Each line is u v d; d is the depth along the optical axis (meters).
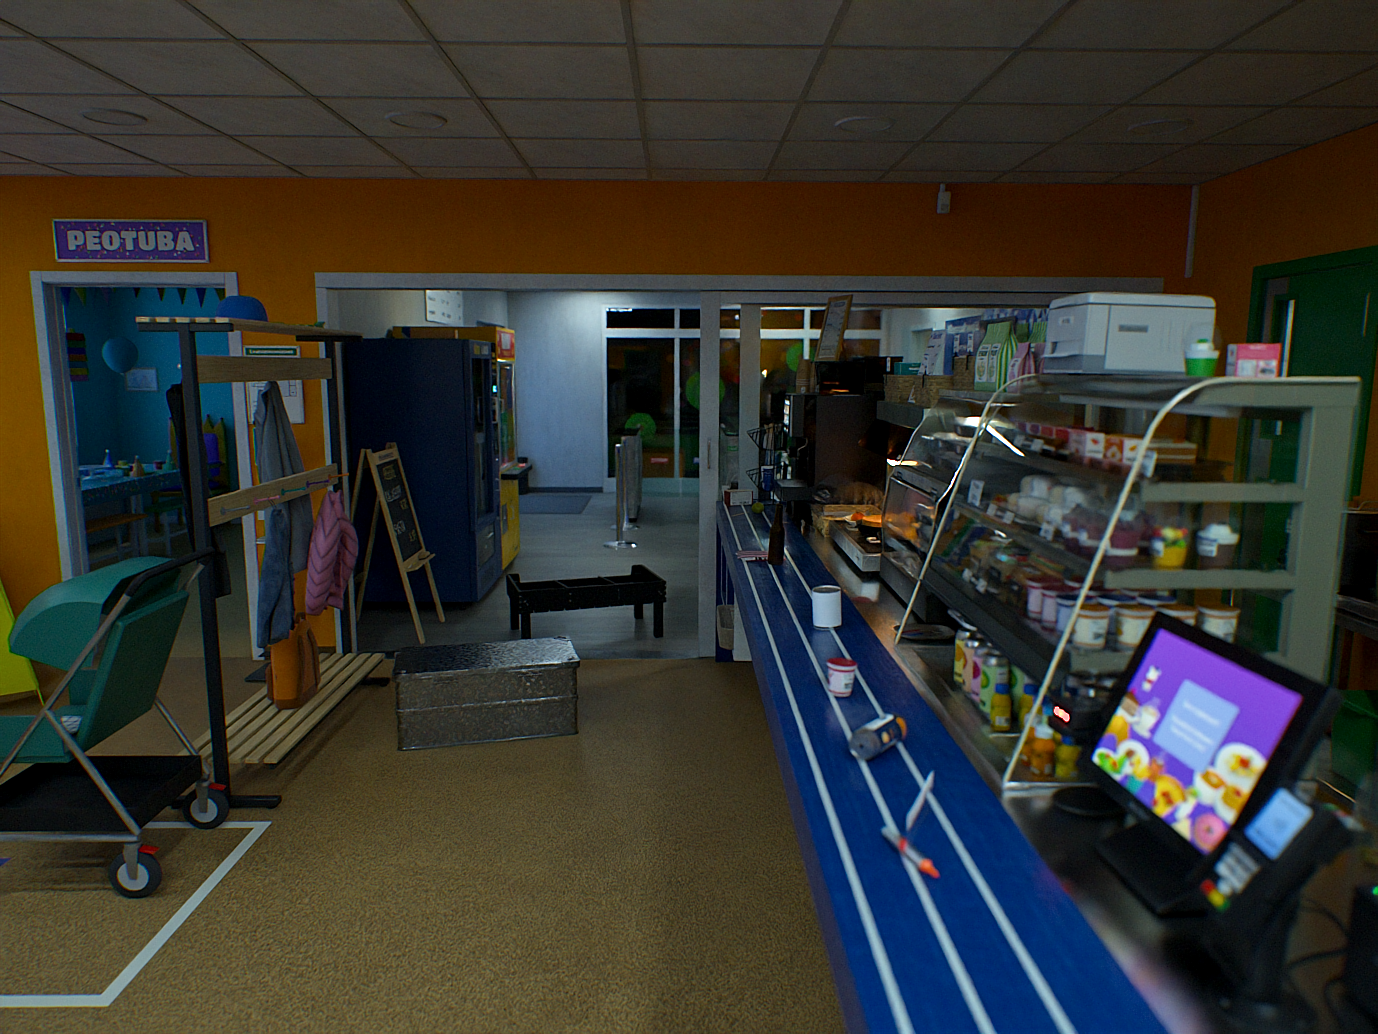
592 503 11.394
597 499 11.738
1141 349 2.175
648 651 5.476
